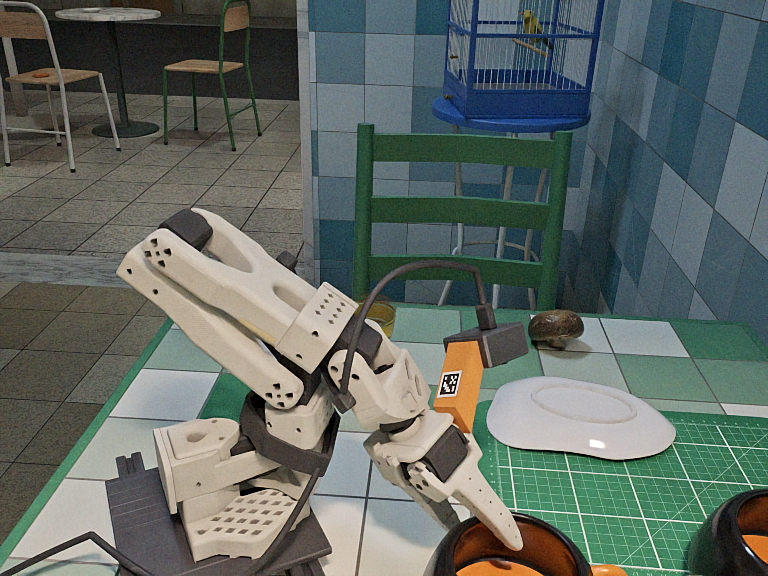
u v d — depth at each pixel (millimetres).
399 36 2115
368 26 2108
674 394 719
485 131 2220
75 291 2525
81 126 4688
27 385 1995
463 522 466
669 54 1476
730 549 458
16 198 3392
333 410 507
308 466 477
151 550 488
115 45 4377
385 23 2101
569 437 626
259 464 499
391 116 2221
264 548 483
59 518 548
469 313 866
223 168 3914
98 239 2961
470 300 2484
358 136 1237
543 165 1240
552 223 1258
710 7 1270
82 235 2996
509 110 1564
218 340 443
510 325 486
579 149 2224
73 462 607
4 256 2784
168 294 446
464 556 494
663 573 510
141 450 622
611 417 649
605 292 1885
